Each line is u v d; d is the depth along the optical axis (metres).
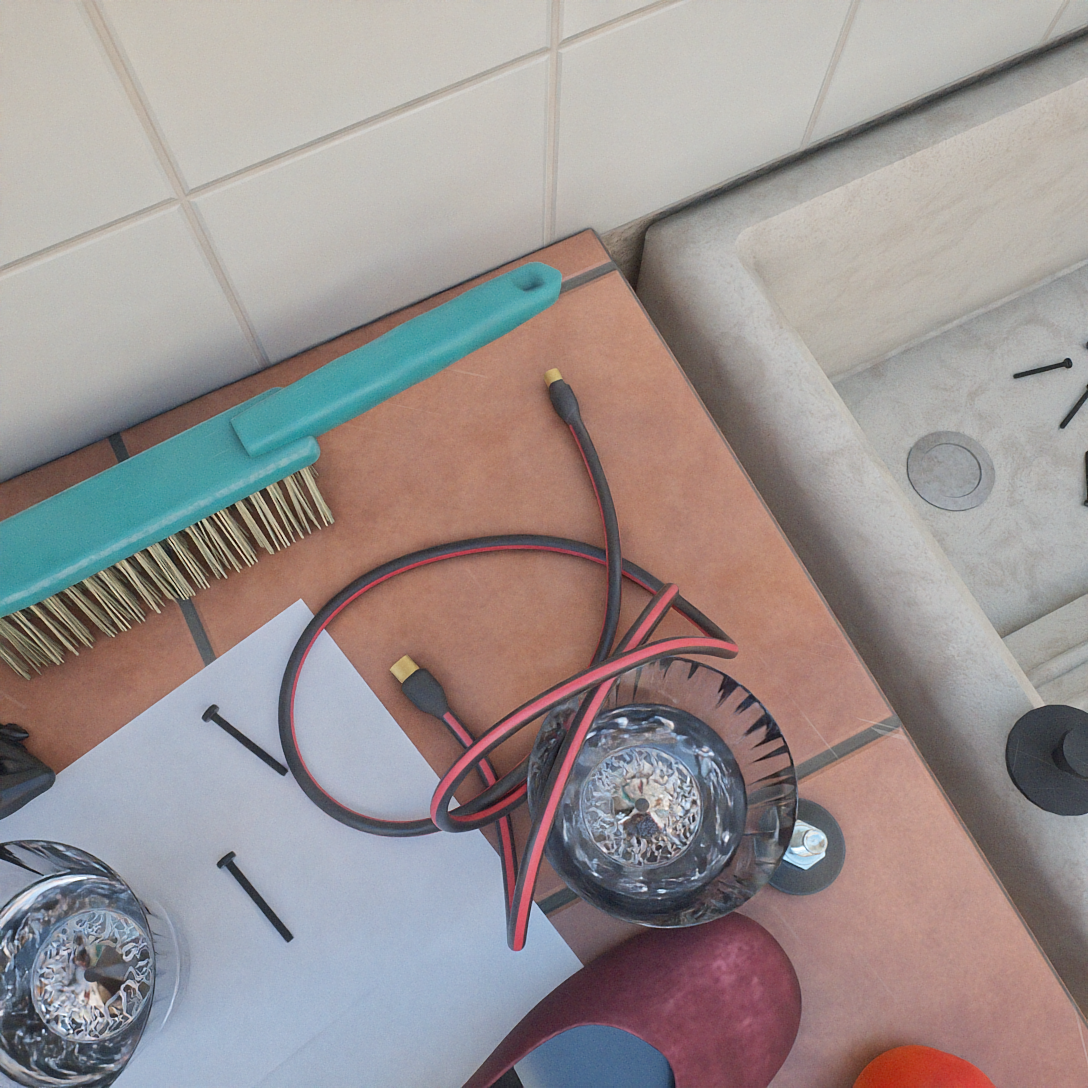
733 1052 0.408
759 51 0.503
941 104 0.620
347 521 0.513
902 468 0.823
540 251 0.560
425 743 0.481
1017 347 0.856
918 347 0.856
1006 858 0.527
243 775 0.476
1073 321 0.863
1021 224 0.739
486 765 0.470
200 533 0.482
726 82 0.512
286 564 0.507
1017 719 0.504
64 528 0.448
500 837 0.462
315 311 0.520
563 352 0.542
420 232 0.504
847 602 0.565
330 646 0.494
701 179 0.579
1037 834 0.497
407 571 0.506
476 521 0.513
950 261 0.738
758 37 0.493
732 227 0.588
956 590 0.524
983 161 0.621
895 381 0.846
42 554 0.445
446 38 0.405
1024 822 0.500
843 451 0.547
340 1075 0.439
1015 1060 0.441
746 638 0.496
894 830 0.469
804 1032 0.444
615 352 0.542
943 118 0.610
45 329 0.443
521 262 0.558
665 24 0.455
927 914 0.458
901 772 0.477
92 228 0.406
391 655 0.493
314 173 0.436
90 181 0.386
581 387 0.536
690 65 0.488
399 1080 0.438
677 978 0.414
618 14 0.437
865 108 0.593
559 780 0.372
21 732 0.477
